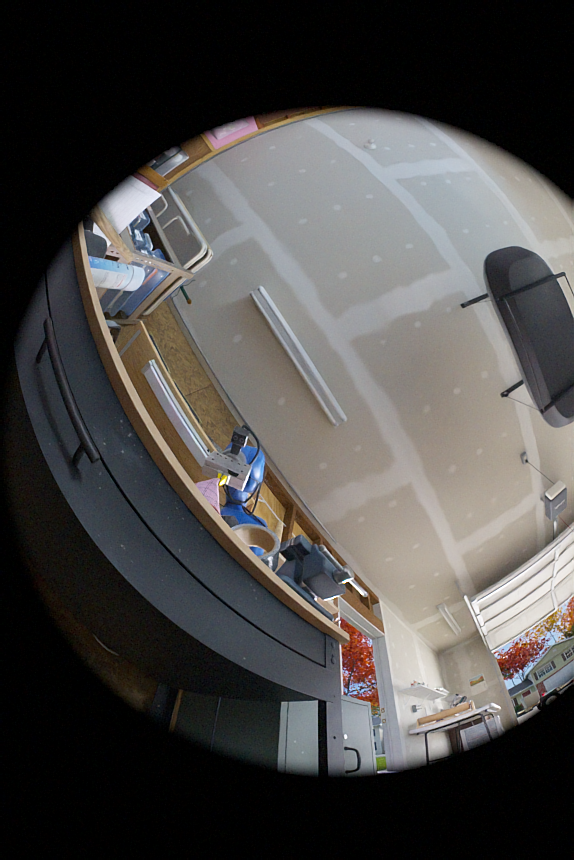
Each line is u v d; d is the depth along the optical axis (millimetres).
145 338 1029
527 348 1474
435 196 1504
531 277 1262
